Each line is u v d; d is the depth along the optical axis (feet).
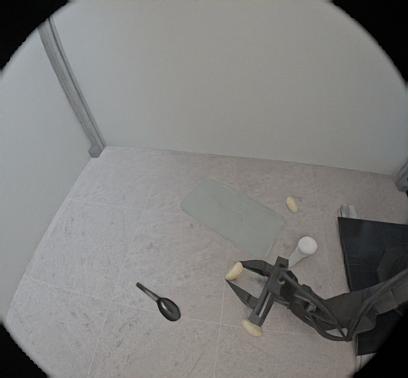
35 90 1.743
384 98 1.696
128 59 1.870
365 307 0.847
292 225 2.085
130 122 2.511
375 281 1.566
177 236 2.056
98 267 1.889
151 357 1.460
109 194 2.394
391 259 1.634
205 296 1.723
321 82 1.746
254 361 1.424
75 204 2.325
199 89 2.030
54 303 1.689
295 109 2.020
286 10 1.348
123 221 2.176
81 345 1.498
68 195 2.406
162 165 2.642
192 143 2.630
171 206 2.268
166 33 1.639
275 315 1.611
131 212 2.239
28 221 1.885
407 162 2.148
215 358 1.450
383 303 0.874
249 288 1.748
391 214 2.103
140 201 2.321
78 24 1.614
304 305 1.194
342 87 1.734
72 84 2.063
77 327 1.579
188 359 1.450
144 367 1.418
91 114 2.475
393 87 1.578
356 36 1.348
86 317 1.629
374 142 2.115
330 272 1.787
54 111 2.034
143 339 1.537
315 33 1.434
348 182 2.390
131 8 1.491
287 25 1.437
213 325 1.589
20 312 1.620
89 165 2.692
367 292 0.952
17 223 1.757
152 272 1.855
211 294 1.731
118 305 1.691
